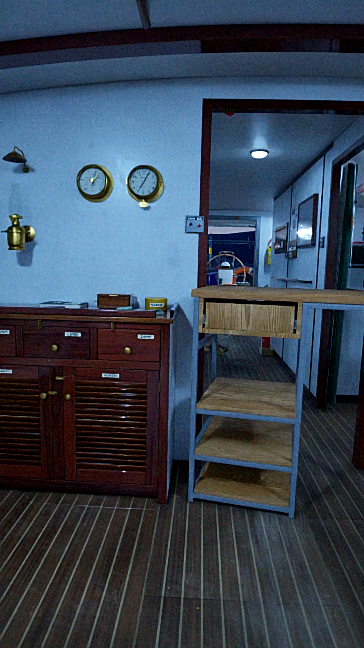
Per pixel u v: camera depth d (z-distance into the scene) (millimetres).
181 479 2143
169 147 2133
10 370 1864
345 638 1217
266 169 4041
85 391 1876
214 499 1906
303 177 3993
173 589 1400
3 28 1583
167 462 1905
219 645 1189
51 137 2155
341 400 3454
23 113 2146
